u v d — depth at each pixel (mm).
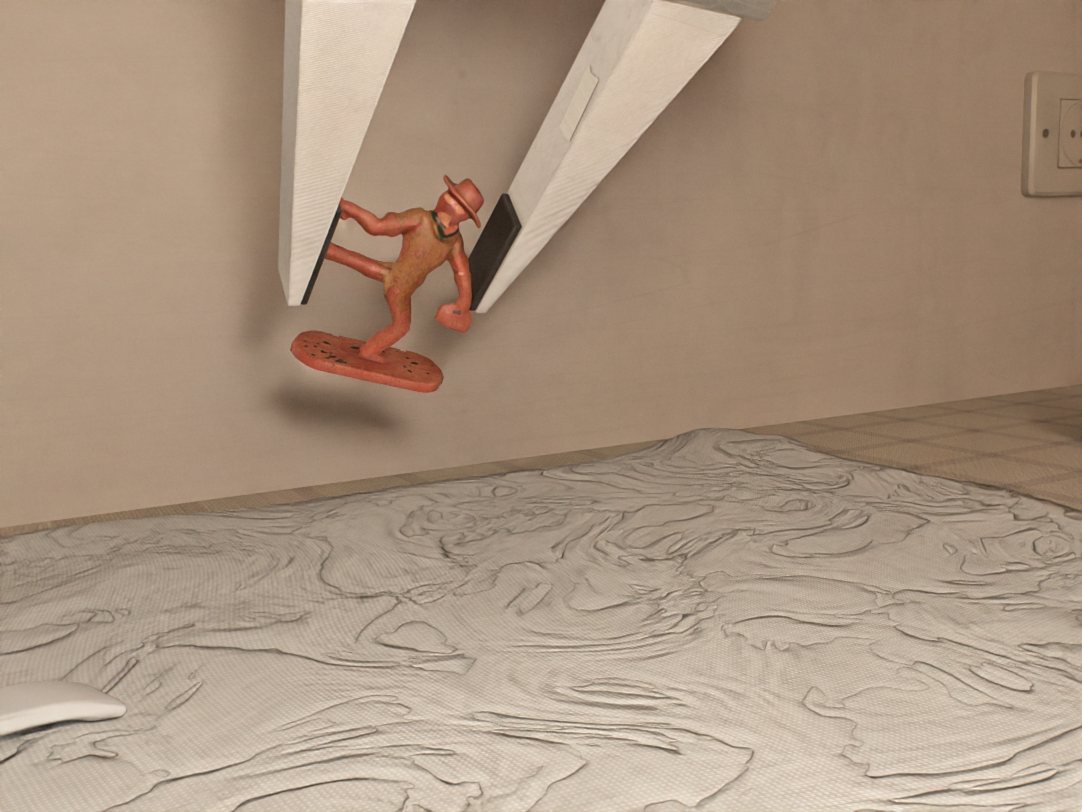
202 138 468
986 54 687
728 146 600
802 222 631
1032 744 196
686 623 265
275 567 327
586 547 336
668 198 585
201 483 483
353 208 261
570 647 251
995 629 254
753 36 600
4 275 438
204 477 484
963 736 200
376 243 510
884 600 277
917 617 264
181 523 387
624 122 241
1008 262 718
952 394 707
